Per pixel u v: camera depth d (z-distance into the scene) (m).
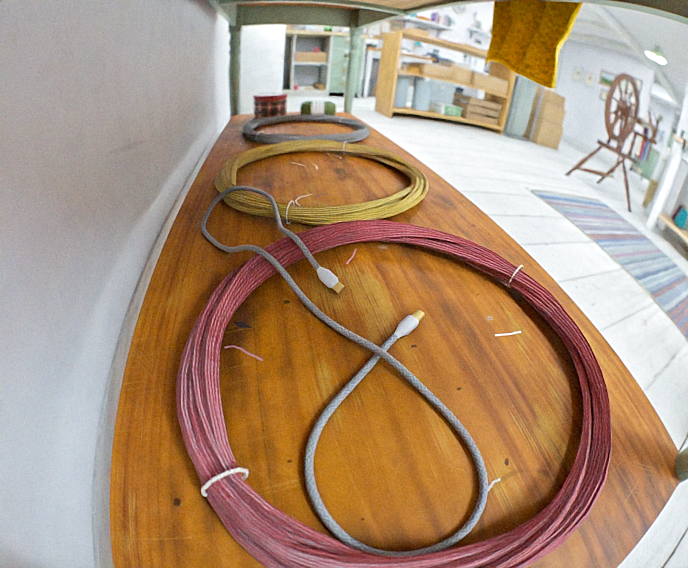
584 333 0.305
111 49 0.226
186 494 0.149
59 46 0.123
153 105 0.426
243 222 0.420
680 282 0.877
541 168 1.851
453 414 0.223
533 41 0.345
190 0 0.476
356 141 0.831
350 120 0.974
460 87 4.014
